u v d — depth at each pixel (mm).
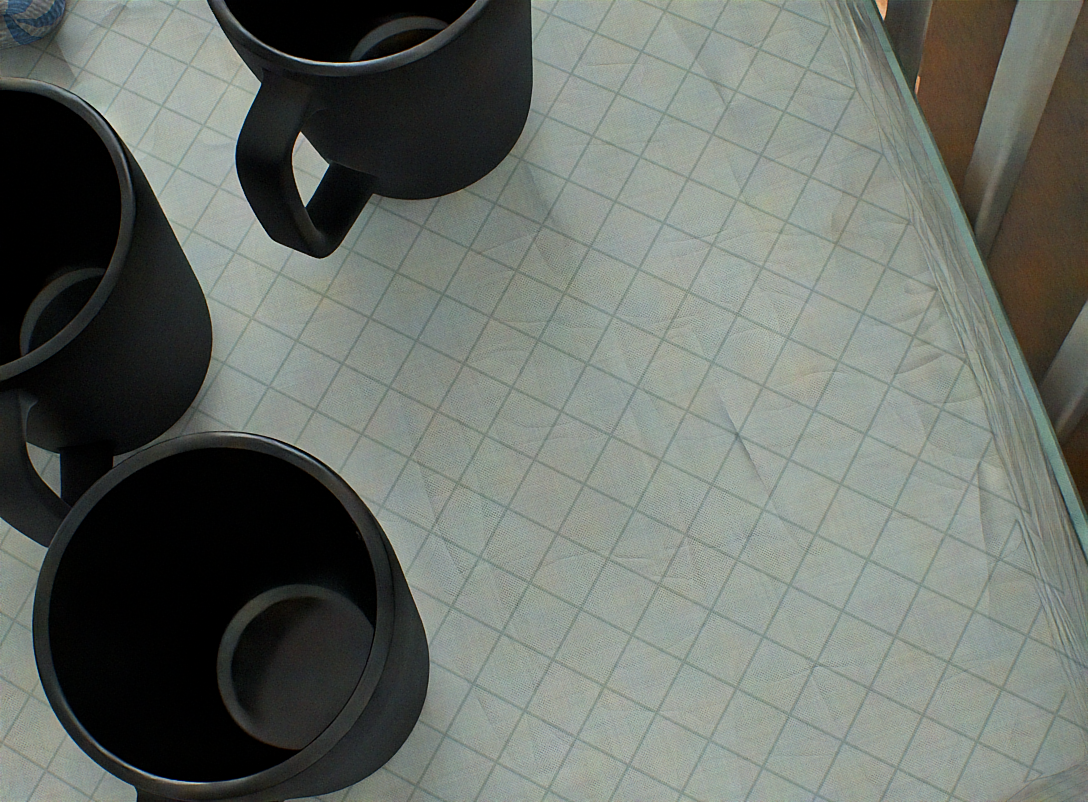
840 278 541
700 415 535
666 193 557
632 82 570
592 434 538
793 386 533
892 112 561
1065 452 1039
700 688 509
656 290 548
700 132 562
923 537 514
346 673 514
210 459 440
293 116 471
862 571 514
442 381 548
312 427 547
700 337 542
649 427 536
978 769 491
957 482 518
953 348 530
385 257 562
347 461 542
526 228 560
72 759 523
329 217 534
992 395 526
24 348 557
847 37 568
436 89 480
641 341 544
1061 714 493
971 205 592
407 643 435
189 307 516
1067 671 497
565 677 514
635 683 511
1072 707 494
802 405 531
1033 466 521
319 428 547
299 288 563
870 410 528
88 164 503
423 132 505
